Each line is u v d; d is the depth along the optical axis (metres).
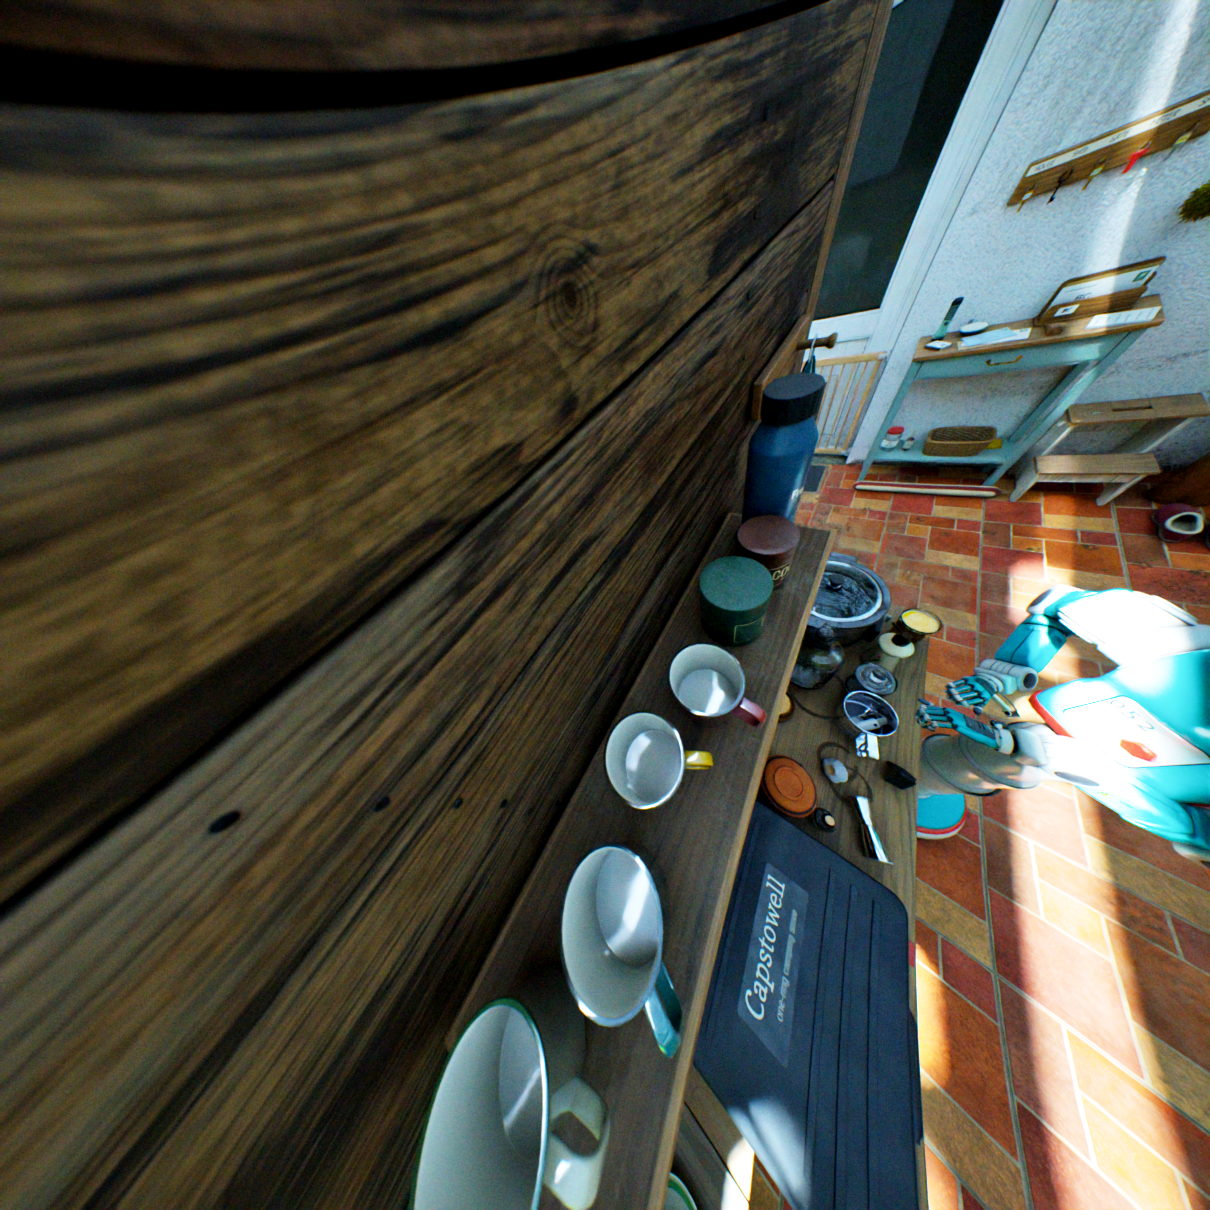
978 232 1.642
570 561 0.243
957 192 1.662
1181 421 1.705
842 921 0.553
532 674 0.247
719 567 0.393
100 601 0.090
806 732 0.814
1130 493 1.917
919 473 2.381
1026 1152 0.956
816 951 0.542
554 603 0.242
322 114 0.099
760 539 0.417
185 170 0.085
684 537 0.447
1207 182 1.417
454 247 0.128
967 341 1.759
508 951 0.310
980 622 1.671
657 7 0.178
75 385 0.081
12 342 0.076
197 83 0.088
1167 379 1.736
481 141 0.128
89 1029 0.119
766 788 0.684
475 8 0.121
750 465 0.421
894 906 0.551
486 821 0.255
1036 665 0.709
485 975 0.306
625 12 0.165
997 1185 0.944
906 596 1.839
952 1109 0.994
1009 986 1.072
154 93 0.088
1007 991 1.068
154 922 0.120
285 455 0.106
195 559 0.099
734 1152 0.700
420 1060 0.282
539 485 0.194
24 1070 0.113
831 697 0.848
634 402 0.252
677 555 0.446
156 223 0.083
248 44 0.089
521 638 0.222
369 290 0.111
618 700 0.420
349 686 0.141
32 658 0.087
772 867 0.605
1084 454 2.023
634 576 0.349
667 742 0.377
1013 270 1.673
